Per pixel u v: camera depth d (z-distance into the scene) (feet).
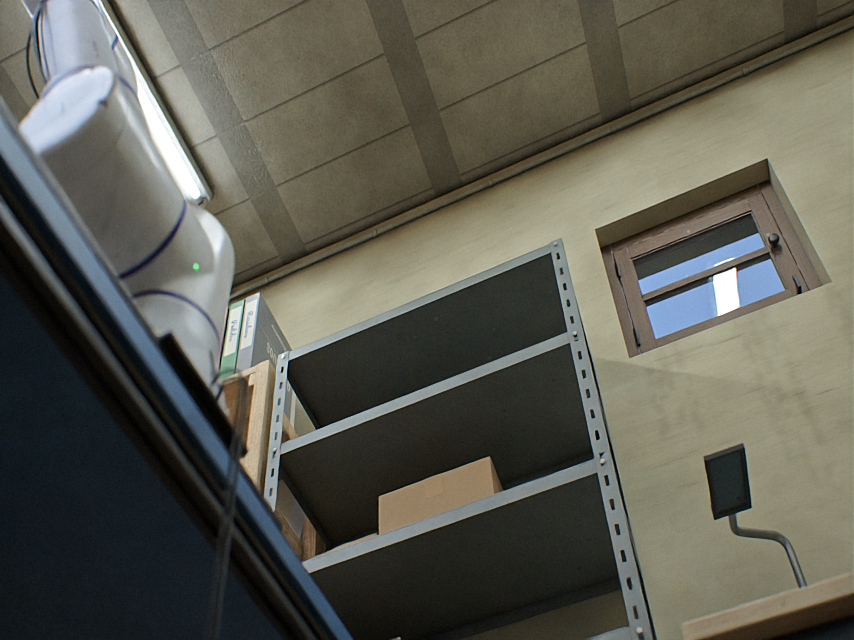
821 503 6.260
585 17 9.197
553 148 10.111
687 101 9.634
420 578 6.379
